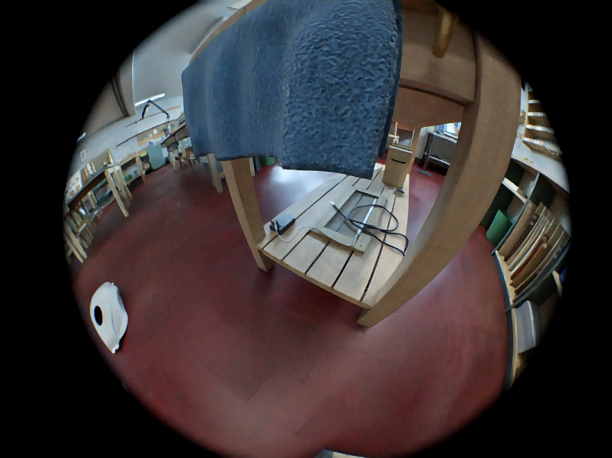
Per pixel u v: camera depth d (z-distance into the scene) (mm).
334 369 342
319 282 417
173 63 733
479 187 102
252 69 62
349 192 807
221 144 109
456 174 123
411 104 208
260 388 267
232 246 754
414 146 1048
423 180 1708
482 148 80
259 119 94
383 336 425
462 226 137
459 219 136
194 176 1727
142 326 274
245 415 166
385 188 911
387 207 730
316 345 413
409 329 430
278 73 65
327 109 55
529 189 366
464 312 420
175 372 201
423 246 188
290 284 607
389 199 798
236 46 50
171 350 268
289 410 213
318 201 749
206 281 568
